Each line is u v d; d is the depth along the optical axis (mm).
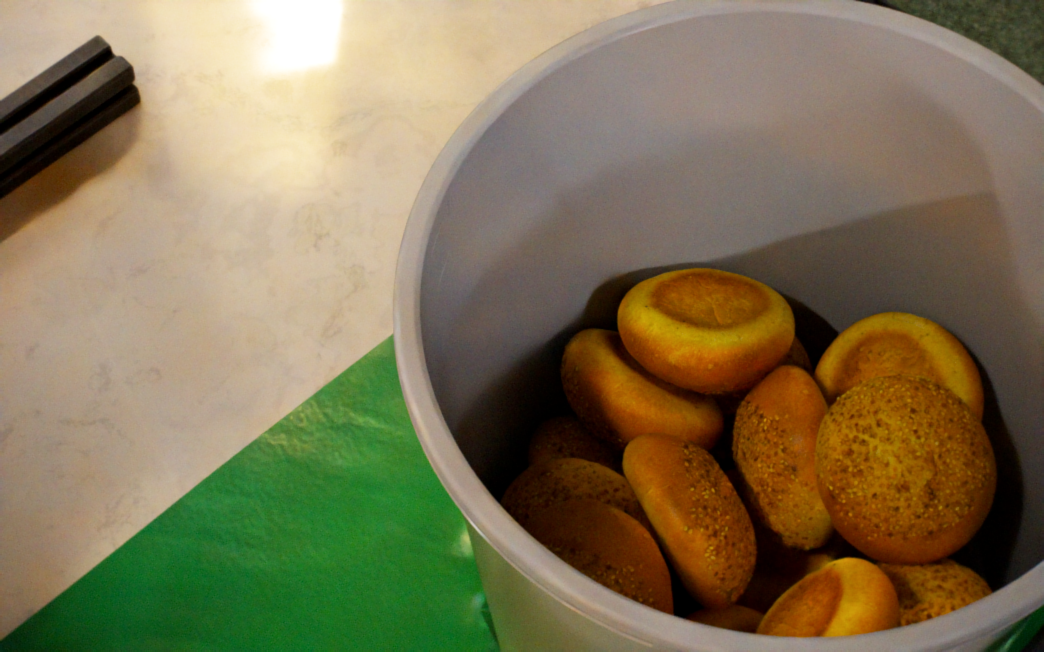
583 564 894
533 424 1028
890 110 925
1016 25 2197
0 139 1133
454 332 897
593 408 969
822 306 1030
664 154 955
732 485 1010
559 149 918
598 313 1015
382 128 1173
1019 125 885
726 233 1002
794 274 1019
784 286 1026
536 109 891
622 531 898
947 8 2209
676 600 1017
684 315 970
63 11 1219
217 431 1074
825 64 918
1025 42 2185
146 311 1112
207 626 1018
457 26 1211
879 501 915
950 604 915
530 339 985
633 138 940
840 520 927
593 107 914
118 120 1178
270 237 1136
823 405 952
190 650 1011
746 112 943
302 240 1135
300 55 1200
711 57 917
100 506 1053
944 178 935
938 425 919
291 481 1058
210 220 1142
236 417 1078
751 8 900
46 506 1053
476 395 946
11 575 1033
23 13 1218
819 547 990
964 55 885
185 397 1085
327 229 1138
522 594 833
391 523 1046
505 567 828
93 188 1154
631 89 918
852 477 918
